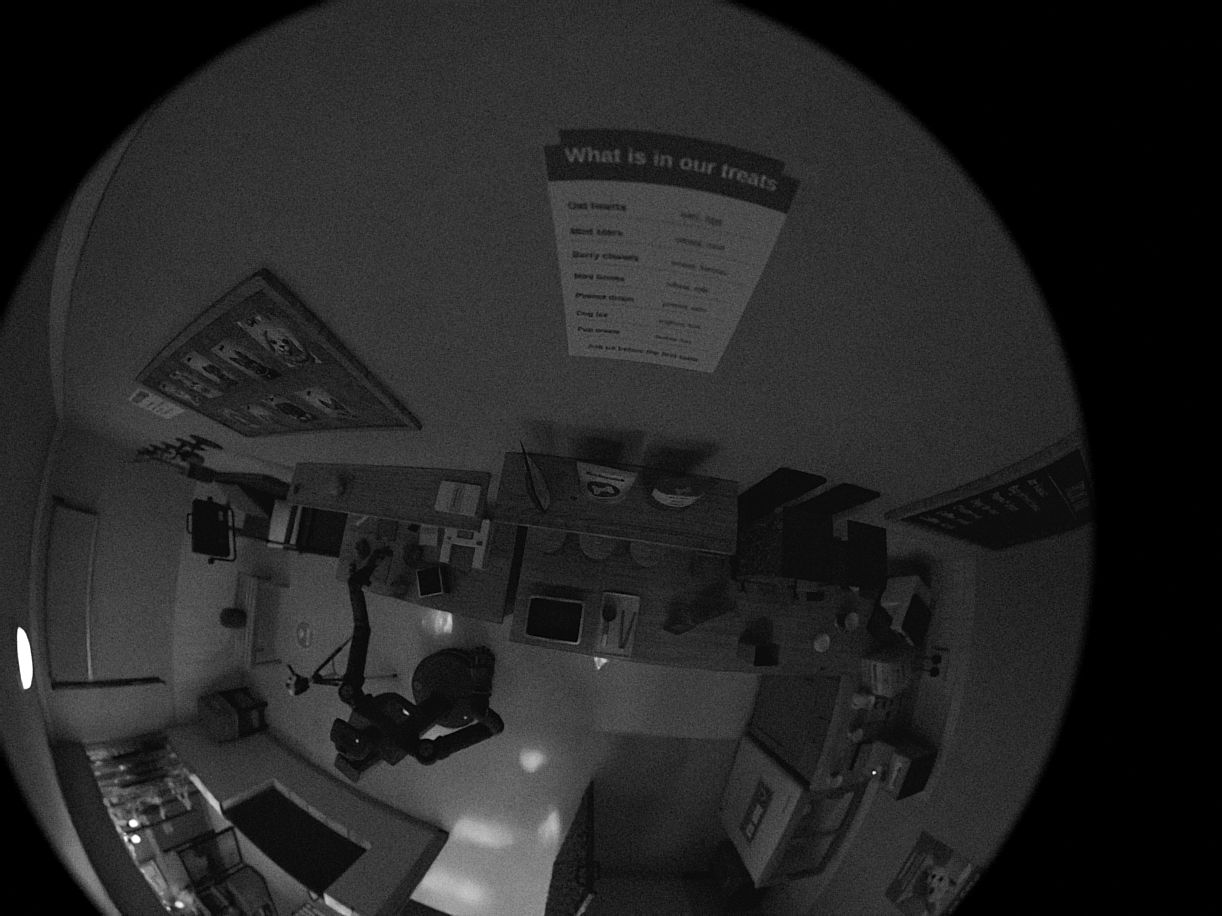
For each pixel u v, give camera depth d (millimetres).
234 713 1979
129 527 1330
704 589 1114
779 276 188
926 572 807
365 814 1817
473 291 311
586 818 1419
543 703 1983
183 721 1687
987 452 169
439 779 1993
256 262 224
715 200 144
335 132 99
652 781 1727
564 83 76
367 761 1016
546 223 211
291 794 1706
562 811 1792
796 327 236
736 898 946
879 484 456
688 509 705
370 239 229
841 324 199
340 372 486
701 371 371
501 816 1856
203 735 1744
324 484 1151
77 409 491
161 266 158
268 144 83
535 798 1848
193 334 309
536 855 1735
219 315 284
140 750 1041
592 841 1157
